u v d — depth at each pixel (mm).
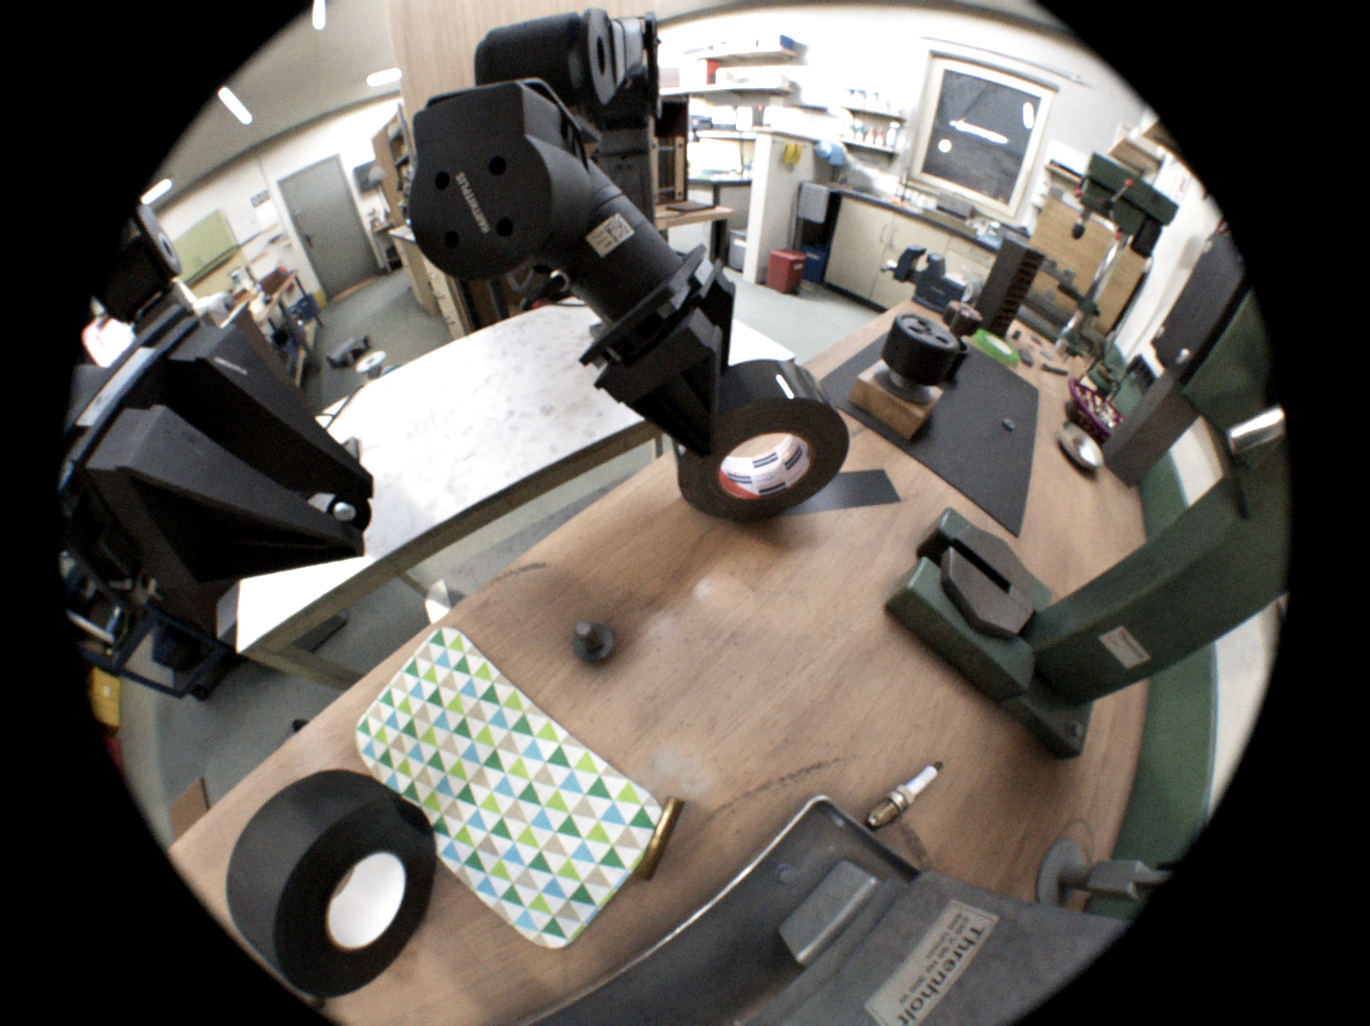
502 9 505
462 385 505
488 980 107
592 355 188
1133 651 127
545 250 115
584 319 619
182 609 532
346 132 2168
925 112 1467
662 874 174
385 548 333
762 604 295
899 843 174
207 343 56
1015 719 215
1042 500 362
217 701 702
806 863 172
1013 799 173
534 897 155
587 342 565
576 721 238
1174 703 139
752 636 279
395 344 2267
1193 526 86
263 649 264
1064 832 139
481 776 205
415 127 66
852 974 66
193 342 53
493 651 267
